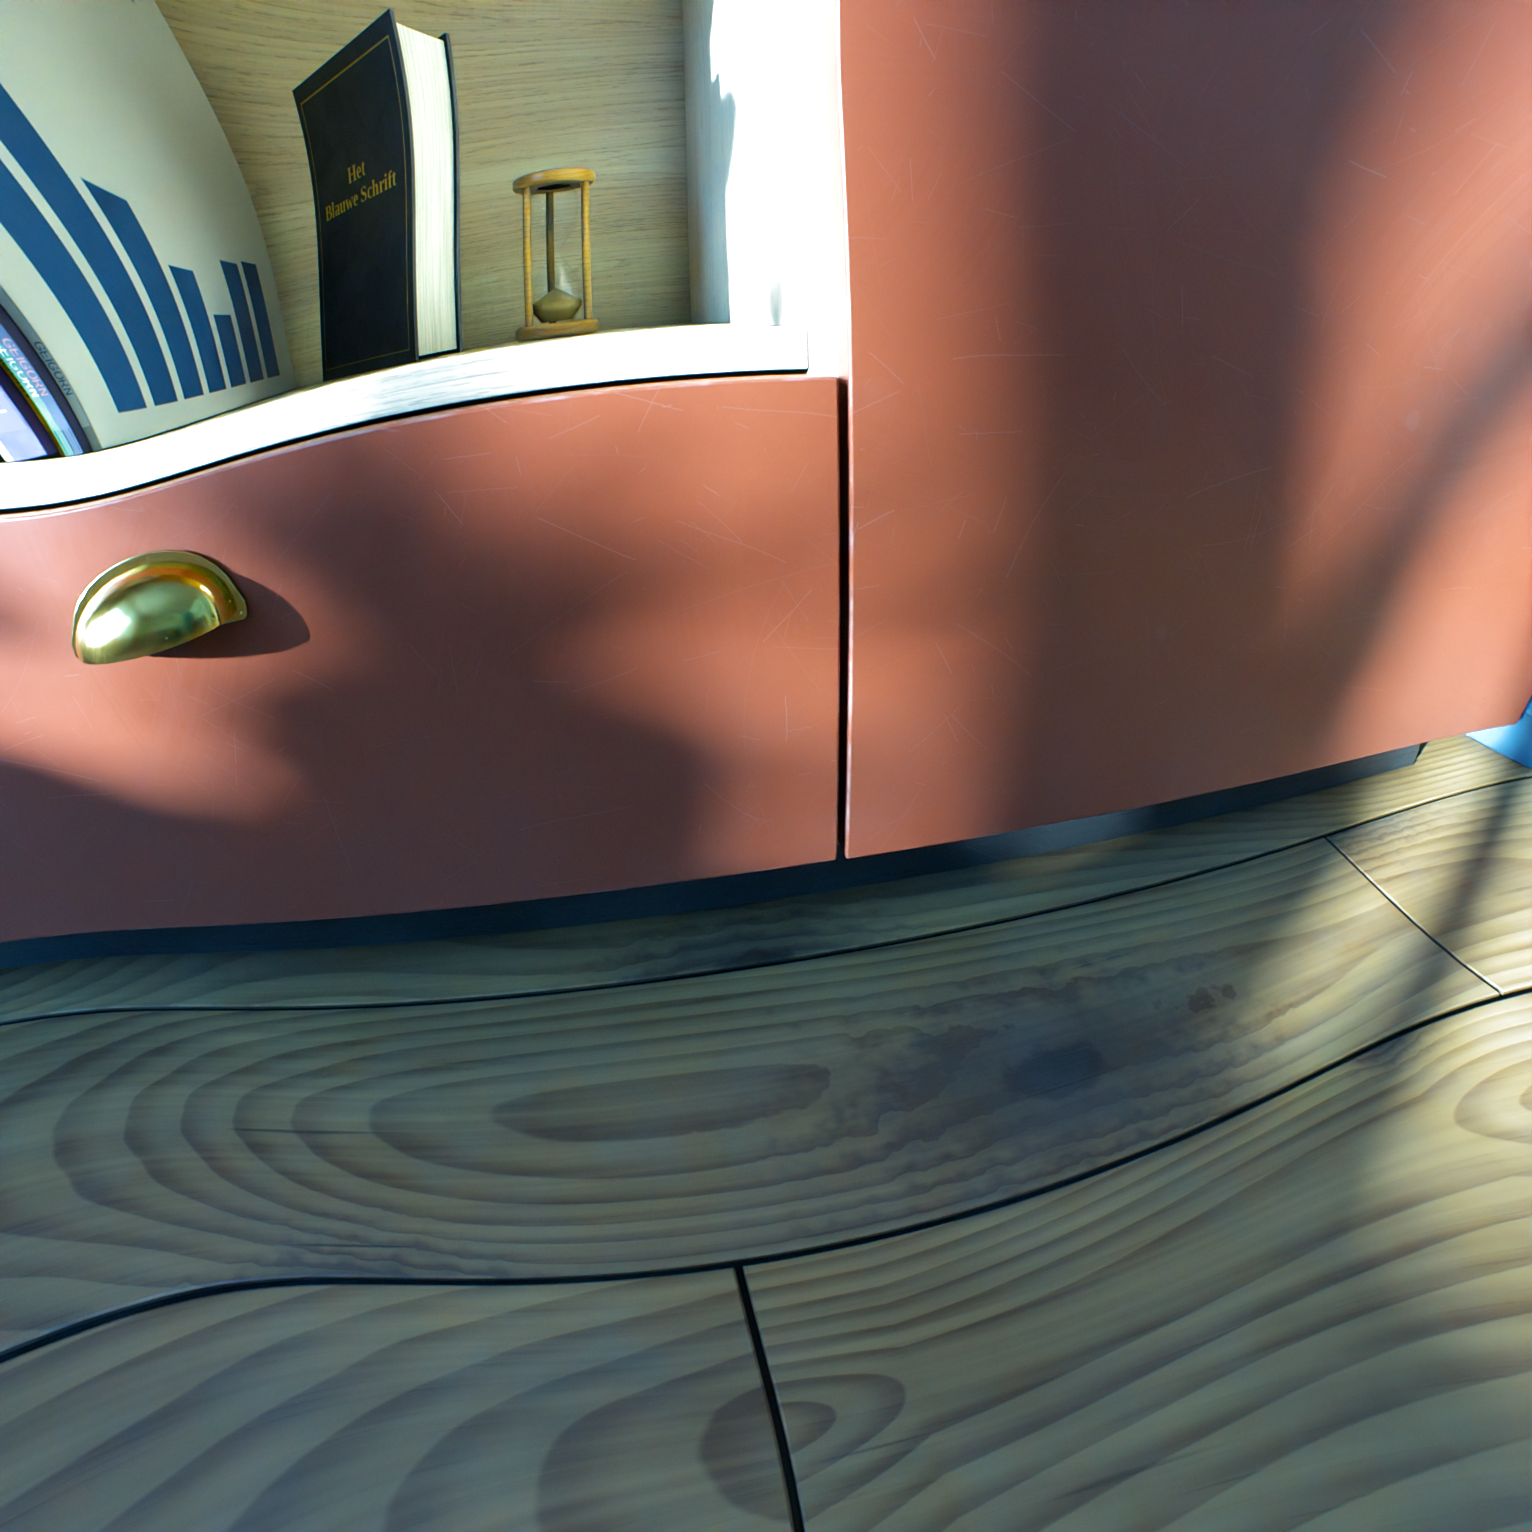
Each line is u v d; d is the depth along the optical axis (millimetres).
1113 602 378
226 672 310
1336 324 326
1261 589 392
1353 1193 282
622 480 313
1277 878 489
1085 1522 201
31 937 343
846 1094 377
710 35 411
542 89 518
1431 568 412
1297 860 503
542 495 309
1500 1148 295
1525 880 453
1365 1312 244
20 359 264
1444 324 336
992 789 413
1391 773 590
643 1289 284
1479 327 340
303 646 314
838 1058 398
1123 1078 367
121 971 425
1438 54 278
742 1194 329
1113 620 382
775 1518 203
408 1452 218
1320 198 294
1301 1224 273
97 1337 250
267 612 304
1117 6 247
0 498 265
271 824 347
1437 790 561
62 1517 217
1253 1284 255
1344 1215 274
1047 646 382
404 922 466
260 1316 253
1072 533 358
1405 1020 361
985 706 390
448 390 298
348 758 341
